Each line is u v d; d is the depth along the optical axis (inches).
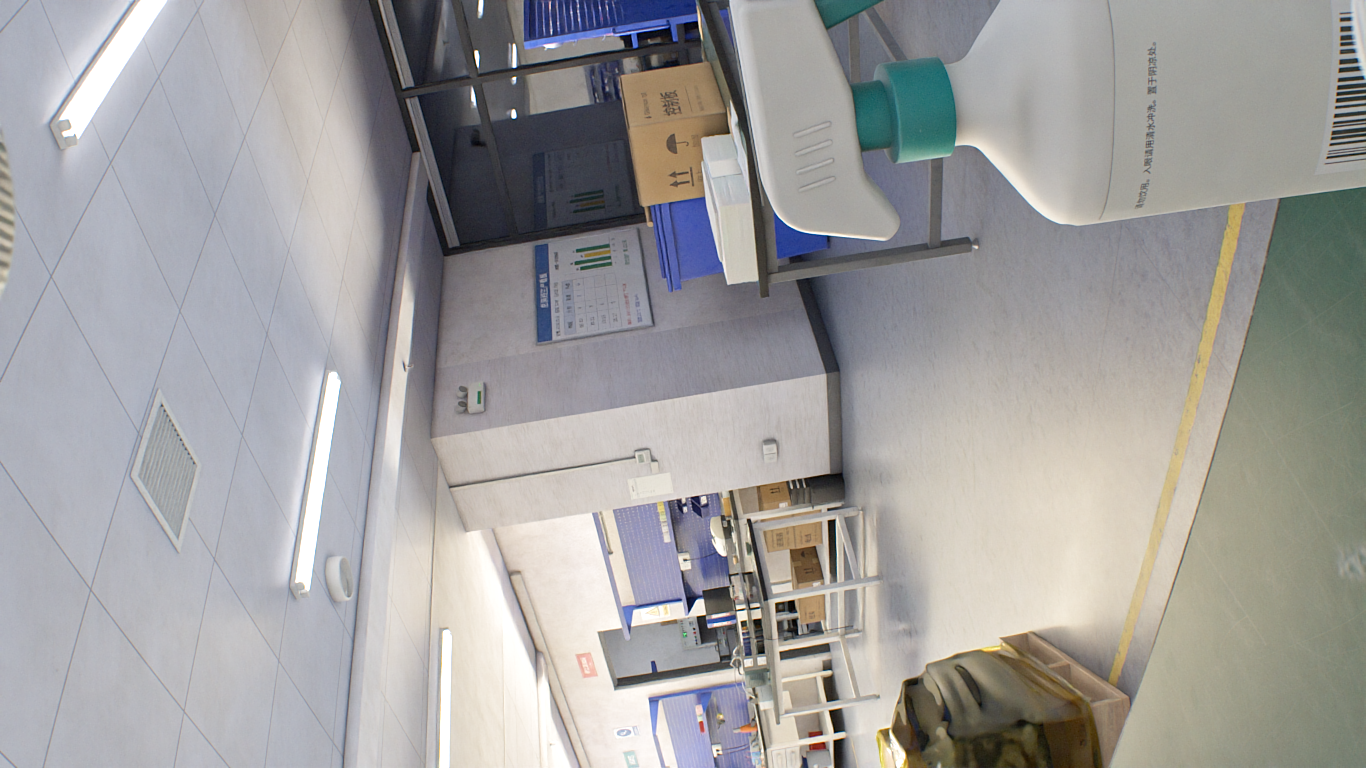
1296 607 20.07
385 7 292.71
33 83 111.24
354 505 211.62
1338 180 13.75
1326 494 18.52
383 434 234.98
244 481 158.50
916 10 154.40
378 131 281.84
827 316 293.99
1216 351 84.47
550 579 374.17
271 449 171.91
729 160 144.63
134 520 122.48
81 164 121.13
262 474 166.21
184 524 135.28
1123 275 100.68
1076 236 110.87
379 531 217.06
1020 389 138.72
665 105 152.64
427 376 297.05
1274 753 21.49
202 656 133.73
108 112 129.59
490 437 290.54
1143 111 12.83
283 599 165.64
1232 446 22.04
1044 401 130.01
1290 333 19.03
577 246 342.69
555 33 223.32
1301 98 12.86
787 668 425.09
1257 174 13.49
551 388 297.09
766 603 270.20
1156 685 27.88
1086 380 114.99
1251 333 20.51
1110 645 118.64
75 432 112.16
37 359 106.41
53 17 116.82
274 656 157.60
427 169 327.32
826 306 292.75
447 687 250.12
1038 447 135.03
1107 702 114.50
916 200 176.12
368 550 211.46
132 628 117.18
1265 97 12.83
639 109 152.68
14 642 93.76
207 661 134.89
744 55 12.91
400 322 264.80
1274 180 13.61
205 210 158.61
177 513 134.45
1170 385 94.25
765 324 305.77
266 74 195.44
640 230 345.75
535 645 397.93
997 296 141.97
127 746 110.49
